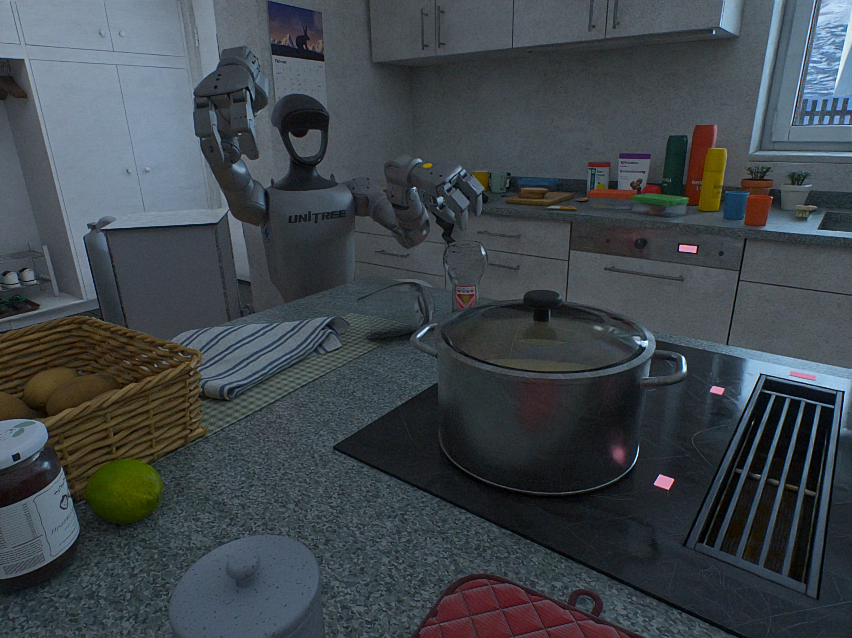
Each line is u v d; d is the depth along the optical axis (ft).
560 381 1.564
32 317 12.395
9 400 2.031
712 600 1.351
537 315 1.865
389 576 1.459
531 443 1.658
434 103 9.999
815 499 1.862
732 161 7.450
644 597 1.380
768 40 6.857
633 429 1.761
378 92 9.536
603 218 6.636
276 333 2.952
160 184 13.993
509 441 1.680
